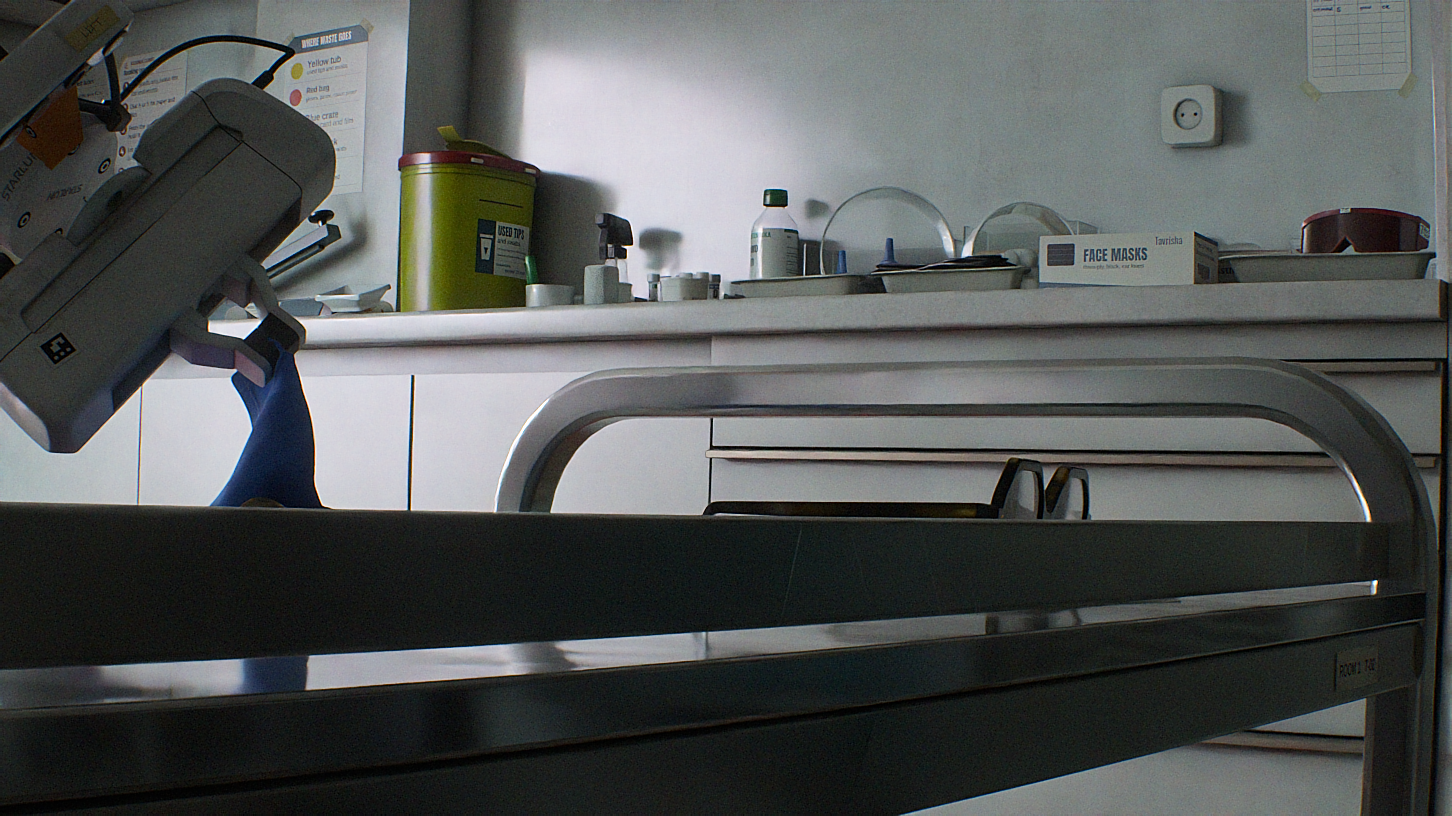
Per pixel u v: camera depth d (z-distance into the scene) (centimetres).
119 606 27.7
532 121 333.2
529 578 34.9
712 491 240.2
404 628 32.4
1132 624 51.8
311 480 82.8
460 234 313.6
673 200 316.6
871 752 41.4
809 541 42.1
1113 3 276.2
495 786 32.0
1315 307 197.2
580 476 251.2
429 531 32.9
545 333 251.6
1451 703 191.0
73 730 25.1
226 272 89.4
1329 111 258.1
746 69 310.0
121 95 91.1
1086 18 278.5
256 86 95.5
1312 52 259.5
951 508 64.6
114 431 301.6
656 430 245.1
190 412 291.9
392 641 32.2
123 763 25.7
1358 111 255.8
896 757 42.3
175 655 28.5
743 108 310.0
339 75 336.1
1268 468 202.3
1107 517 212.1
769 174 306.9
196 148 91.6
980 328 221.6
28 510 26.4
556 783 33.3
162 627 28.3
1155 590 57.0
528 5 335.0
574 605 35.9
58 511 26.9
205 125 91.9
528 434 103.7
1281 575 65.9
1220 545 61.2
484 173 315.3
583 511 250.7
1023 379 86.8
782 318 232.4
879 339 229.6
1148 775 208.0
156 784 26.2
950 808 220.8
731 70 311.6
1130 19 274.7
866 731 41.3
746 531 40.2
